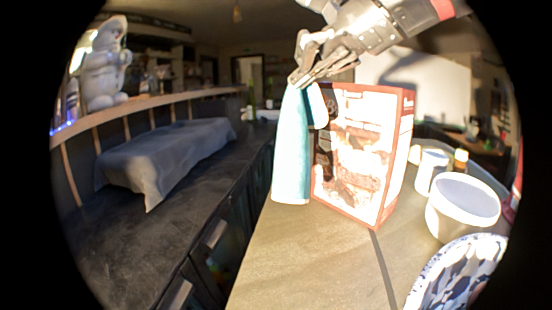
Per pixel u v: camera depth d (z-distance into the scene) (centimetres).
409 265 25.9
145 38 196.0
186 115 111.7
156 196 42.4
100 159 44.1
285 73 491.2
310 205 46.4
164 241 32.0
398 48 179.3
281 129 30.3
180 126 90.9
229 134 91.7
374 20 14.9
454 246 17.1
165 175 48.0
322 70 25.3
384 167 32.1
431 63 176.4
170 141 64.4
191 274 31.2
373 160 33.6
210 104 97.1
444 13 10.3
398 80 193.8
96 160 44.4
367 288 23.6
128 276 21.2
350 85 33.5
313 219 41.3
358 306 20.7
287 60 484.6
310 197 49.7
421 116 203.7
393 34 15.5
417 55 177.1
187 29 274.8
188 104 111.4
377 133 31.7
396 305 19.2
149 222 36.8
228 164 69.8
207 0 184.7
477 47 179.5
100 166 43.9
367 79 200.1
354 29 16.6
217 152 82.3
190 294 26.0
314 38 18.4
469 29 134.6
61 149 27.7
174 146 52.9
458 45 231.9
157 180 43.4
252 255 31.7
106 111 43.7
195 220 39.6
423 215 38.3
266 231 37.9
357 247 32.4
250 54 504.2
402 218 38.6
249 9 243.3
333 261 29.9
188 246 32.1
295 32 399.3
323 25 334.8
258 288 25.0
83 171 40.3
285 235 36.8
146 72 201.2
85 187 40.8
